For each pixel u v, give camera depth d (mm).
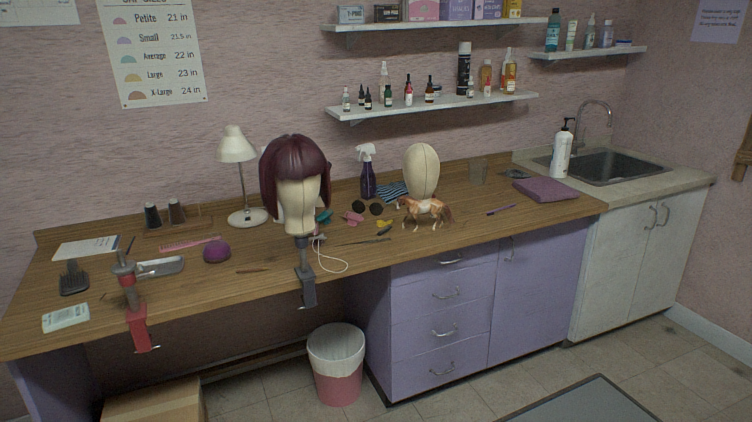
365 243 1664
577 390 2133
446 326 1937
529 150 2505
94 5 1520
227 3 1674
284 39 1799
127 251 1636
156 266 1546
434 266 1782
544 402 2075
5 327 1269
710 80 2195
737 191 2175
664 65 2385
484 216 1857
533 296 2098
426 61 2080
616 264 2198
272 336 2303
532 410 2035
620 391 2124
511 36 2212
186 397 1848
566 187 2035
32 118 1567
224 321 2161
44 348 1219
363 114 1837
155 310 1325
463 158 2360
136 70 1636
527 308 2113
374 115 1858
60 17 1493
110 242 1703
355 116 1826
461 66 2082
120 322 1278
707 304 2408
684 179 2184
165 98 1707
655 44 2409
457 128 2284
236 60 1758
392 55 2004
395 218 1858
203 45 1693
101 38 1561
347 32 1870
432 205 1694
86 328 1257
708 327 2410
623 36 2497
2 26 1443
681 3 2252
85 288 1423
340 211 1933
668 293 2495
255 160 1933
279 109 1894
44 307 1351
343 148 2075
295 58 1843
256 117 1868
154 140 1747
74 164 1669
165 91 1698
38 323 1282
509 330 2120
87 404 1826
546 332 2243
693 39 2230
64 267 1560
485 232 1728
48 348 1224
